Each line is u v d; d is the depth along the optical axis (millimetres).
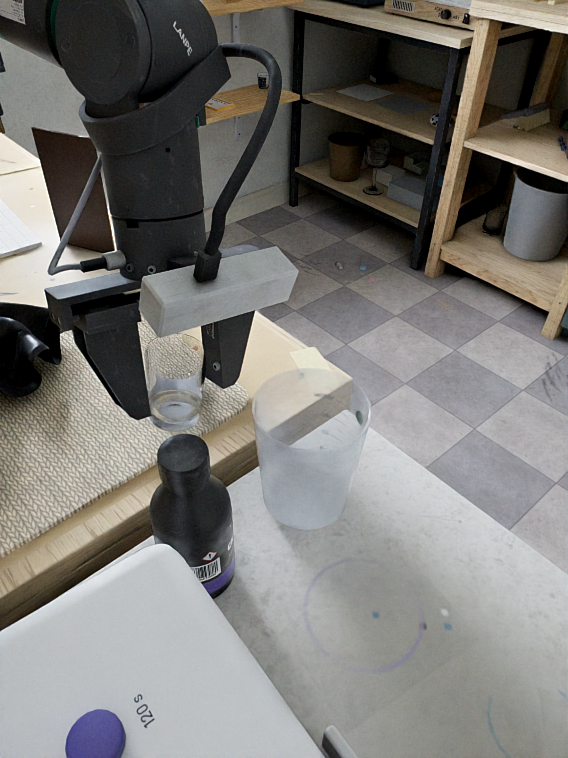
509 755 277
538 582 344
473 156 2512
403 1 1918
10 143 845
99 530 366
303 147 2627
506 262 2049
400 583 342
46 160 570
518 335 1981
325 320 2028
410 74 2570
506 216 2313
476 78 1770
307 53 2376
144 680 200
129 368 380
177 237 351
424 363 1864
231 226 2529
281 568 348
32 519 366
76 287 353
